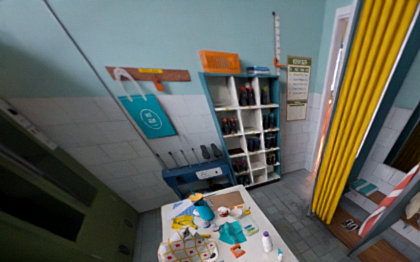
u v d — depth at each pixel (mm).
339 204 2620
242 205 1125
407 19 702
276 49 1824
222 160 2335
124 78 1391
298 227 2198
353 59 954
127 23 1227
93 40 1201
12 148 1243
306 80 2247
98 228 1441
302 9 1711
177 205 1093
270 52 1820
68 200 1284
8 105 1174
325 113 2535
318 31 1927
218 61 1623
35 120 1306
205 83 1515
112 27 1205
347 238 2054
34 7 1018
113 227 1629
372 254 1876
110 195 1819
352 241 2010
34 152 1314
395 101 1605
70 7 1076
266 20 1622
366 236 1510
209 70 1473
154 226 2109
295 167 3406
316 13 1798
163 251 664
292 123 2619
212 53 1410
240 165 2534
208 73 1471
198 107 1816
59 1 1045
